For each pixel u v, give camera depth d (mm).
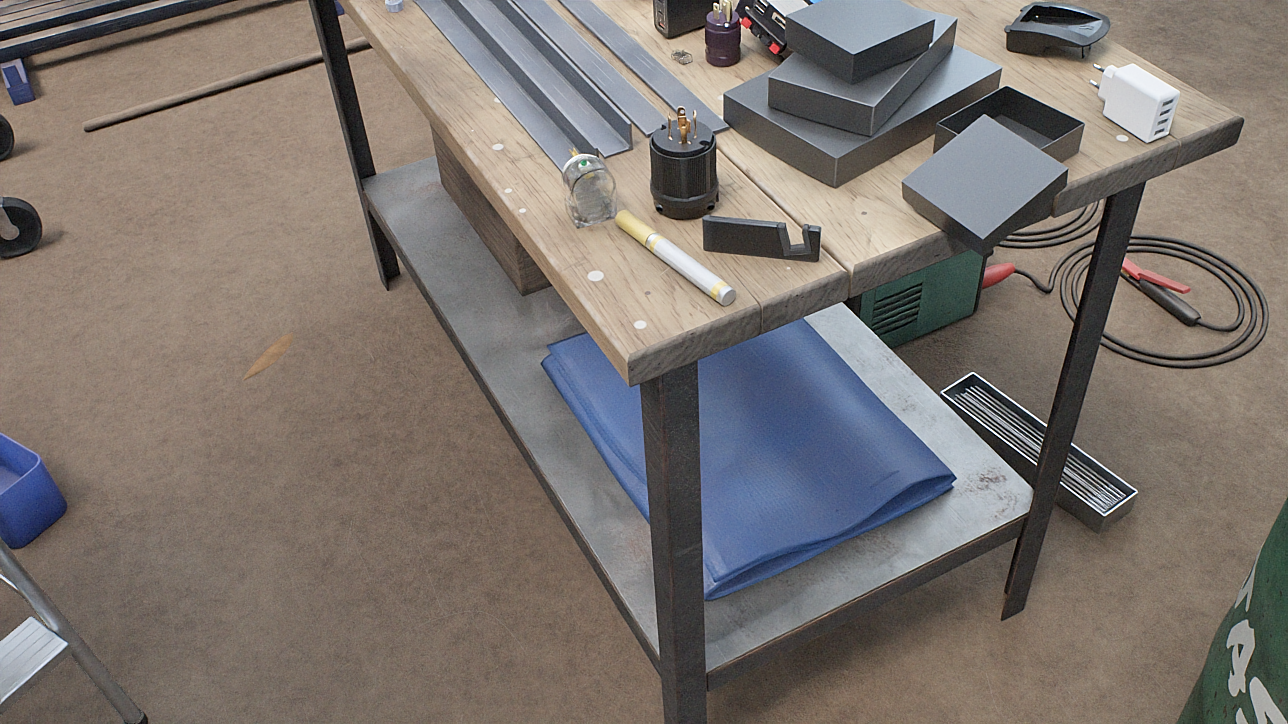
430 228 2086
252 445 2066
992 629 1729
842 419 1651
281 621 1802
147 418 2126
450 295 1954
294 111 2838
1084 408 2028
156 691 1726
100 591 1859
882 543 1553
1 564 1508
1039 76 1224
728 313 989
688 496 1188
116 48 3104
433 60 1310
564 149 1168
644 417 1138
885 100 1098
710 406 1707
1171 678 1658
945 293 2121
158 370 2214
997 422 1974
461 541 1893
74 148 2772
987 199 1024
